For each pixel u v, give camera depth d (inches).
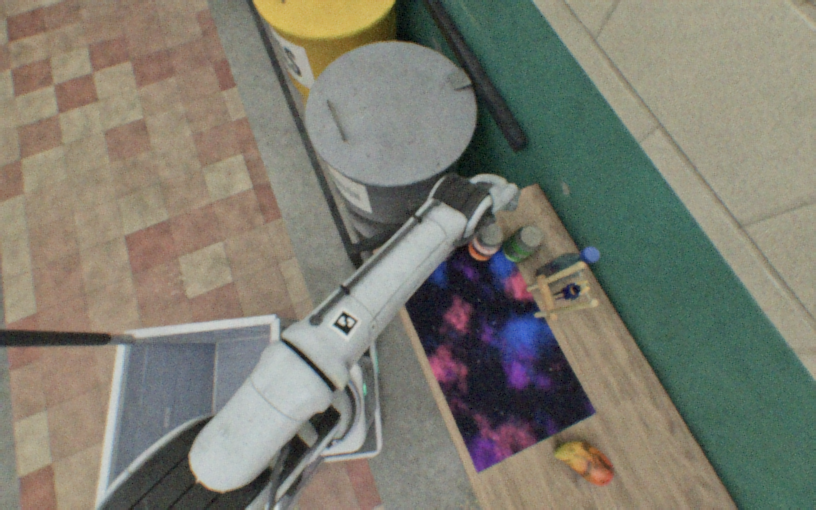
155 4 88.71
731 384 23.31
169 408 43.00
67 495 55.98
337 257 67.73
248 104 78.98
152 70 82.22
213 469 10.03
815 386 18.40
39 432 58.82
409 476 56.34
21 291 66.27
